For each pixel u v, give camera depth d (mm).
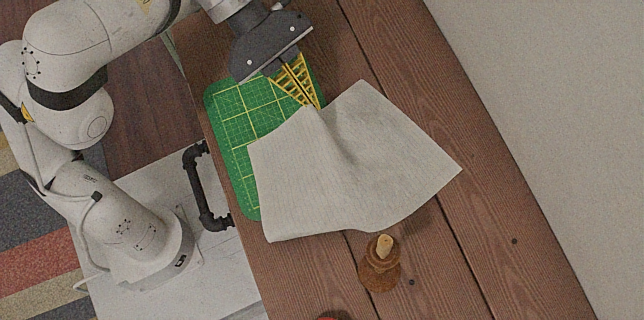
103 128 569
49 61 474
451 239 736
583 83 534
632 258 559
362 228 731
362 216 721
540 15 563
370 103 802
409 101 813
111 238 711
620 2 431
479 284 714
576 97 557
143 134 1730
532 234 732
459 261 725
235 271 928
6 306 1545
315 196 720
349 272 727
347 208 714
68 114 523
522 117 701
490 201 752
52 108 511
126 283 871
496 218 743
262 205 753
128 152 1710
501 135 790
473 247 730
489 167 770
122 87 1797
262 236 750
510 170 767
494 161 773
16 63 547
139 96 1781
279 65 696
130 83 1801
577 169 611
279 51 688
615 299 626
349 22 871
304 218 720
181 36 876
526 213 743
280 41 683
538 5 559
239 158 790
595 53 495
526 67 639
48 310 1536
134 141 1723
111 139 1730
